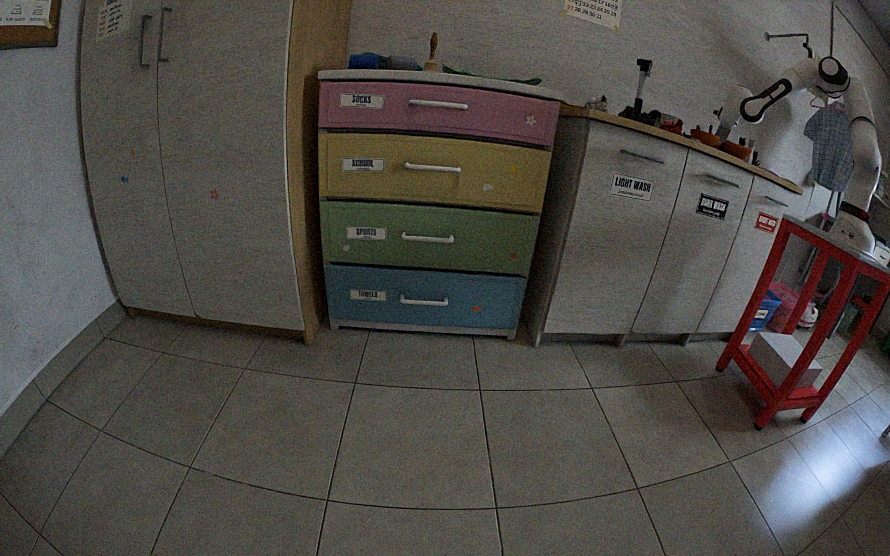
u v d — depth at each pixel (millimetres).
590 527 612
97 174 674
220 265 894
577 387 1056
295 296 966
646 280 1105
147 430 607
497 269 1092
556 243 1073
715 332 1276
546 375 1101
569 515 644
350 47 1092
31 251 464
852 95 501
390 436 815
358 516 597
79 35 425
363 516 599
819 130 1119
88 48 454
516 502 676
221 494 545
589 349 1255
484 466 764
